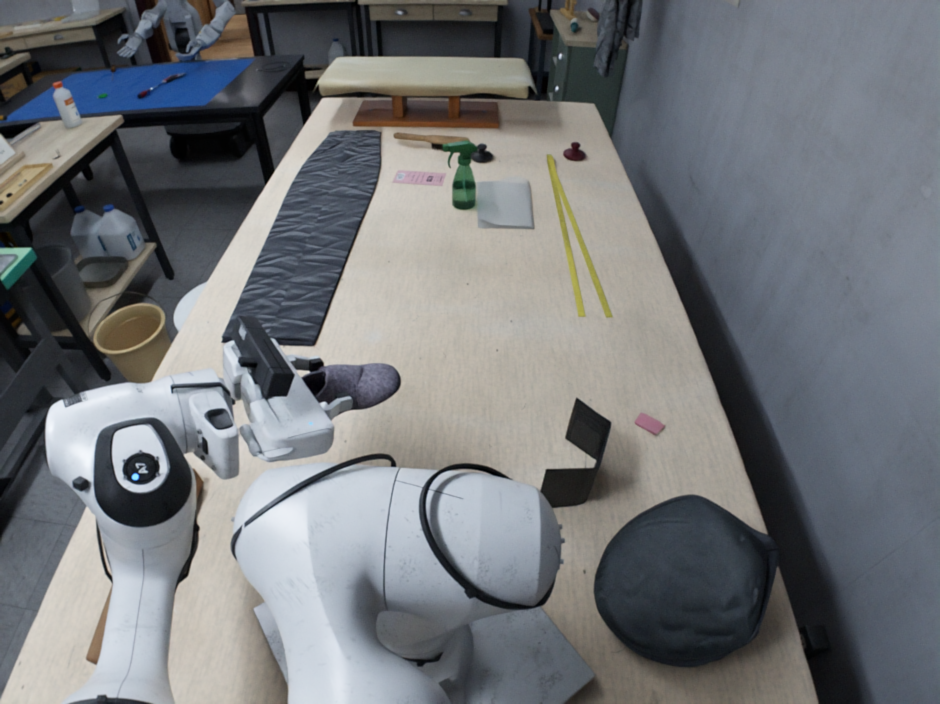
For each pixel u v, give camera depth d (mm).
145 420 480
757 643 649
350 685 293
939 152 777
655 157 2288
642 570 683
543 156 1663
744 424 1481
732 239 1582
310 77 4150
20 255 1494
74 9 4019
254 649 648
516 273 1221
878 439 935
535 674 618
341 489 378
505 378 993
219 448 507
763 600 600
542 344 1057
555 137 1773
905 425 865
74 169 1843
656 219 2279
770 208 1360
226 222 2998
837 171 1070
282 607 339
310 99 4425
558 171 1590
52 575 1521
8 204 1526
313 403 594
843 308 1059
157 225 2989
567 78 2811
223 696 604
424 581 352
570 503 798
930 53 772
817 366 1148
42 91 2699
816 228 1156
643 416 923
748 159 1473
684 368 1012
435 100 2015
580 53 2698
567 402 952
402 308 1131
